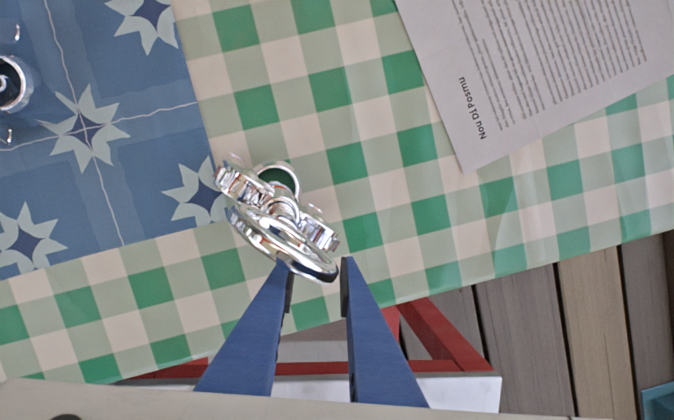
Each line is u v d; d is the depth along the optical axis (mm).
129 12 338
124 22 339
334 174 374
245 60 353
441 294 1200
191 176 361
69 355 376
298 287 386
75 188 354
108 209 359
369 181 378
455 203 388
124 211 360
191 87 350
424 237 390
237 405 100
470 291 1206
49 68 338
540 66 375
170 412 97
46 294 366
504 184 389
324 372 567
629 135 394
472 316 1218
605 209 402
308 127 366
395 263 391
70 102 343
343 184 376
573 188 396
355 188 377
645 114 392
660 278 1257
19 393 98
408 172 380
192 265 374
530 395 1273
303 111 364
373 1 356
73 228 359
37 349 373
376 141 373
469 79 371
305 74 359
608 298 1248
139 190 359
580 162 393
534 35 370
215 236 372
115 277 370
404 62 365
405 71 366
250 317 162
